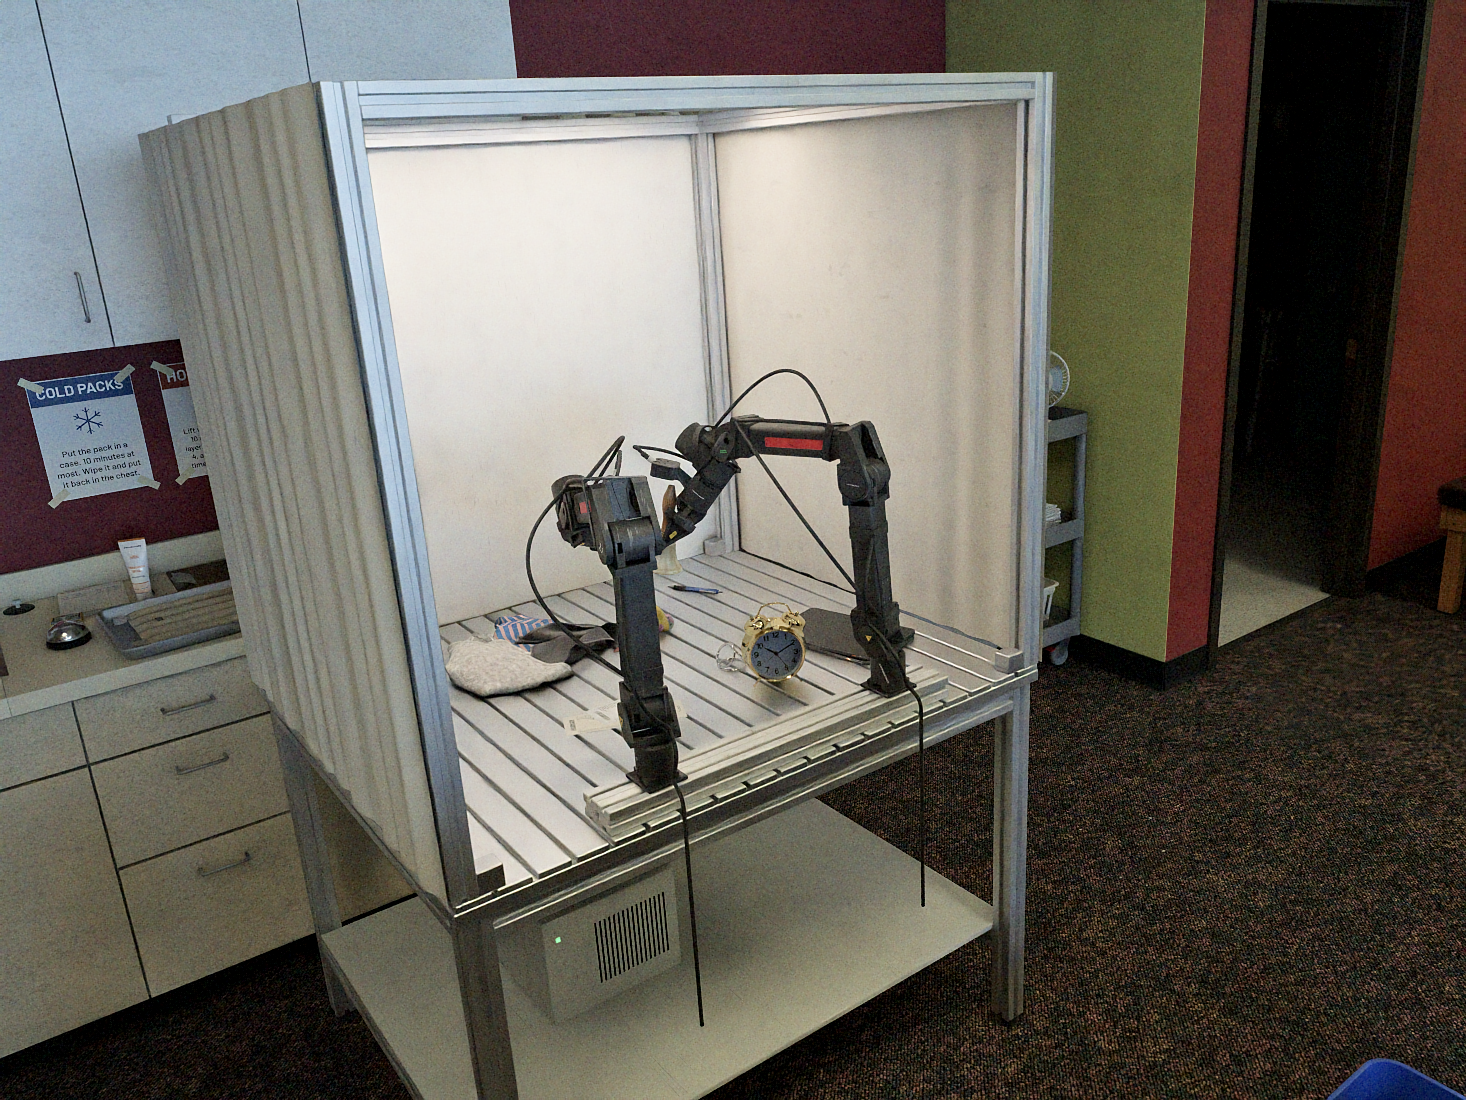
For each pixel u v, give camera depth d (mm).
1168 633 3825
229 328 1785
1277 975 2537
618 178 2566
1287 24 6358
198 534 2946
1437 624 4254
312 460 1592
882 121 2202
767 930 2413
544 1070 2073
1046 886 2891
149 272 2472
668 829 1751
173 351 2832
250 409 1813
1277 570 4873
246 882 2592
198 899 2538
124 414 2799
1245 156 3469
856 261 2355
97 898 2415
